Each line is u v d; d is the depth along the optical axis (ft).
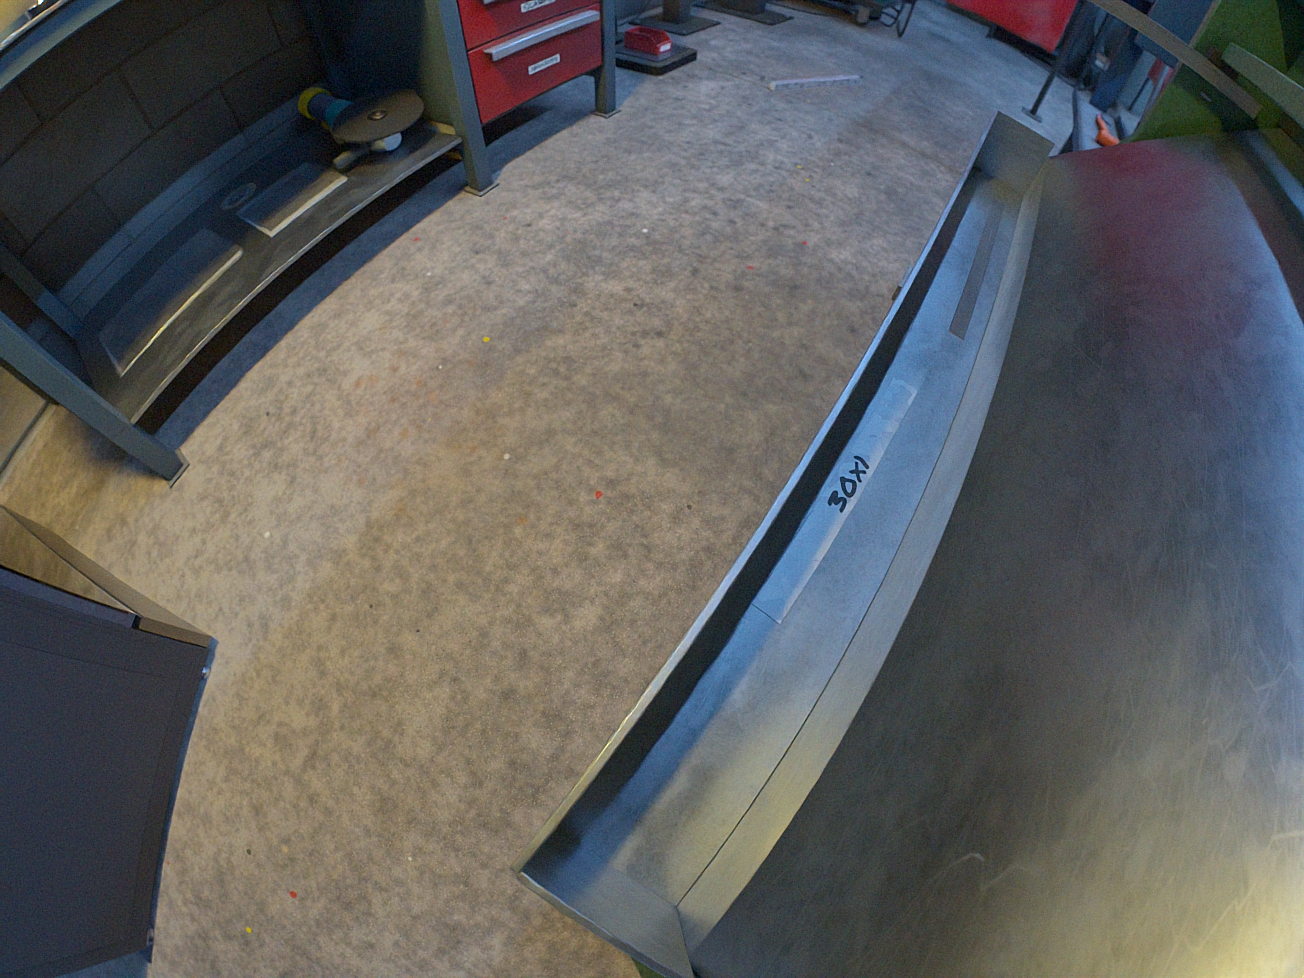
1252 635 0.490
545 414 3.117
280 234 3.059
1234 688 0.474
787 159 4.353
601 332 3.375
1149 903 0.385
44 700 1.271
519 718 2.437
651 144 4.377
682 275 3.609
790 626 1.327
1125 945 0.369
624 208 3.929
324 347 3.344
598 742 2.401
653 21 6.035
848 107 5.001
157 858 1.857
